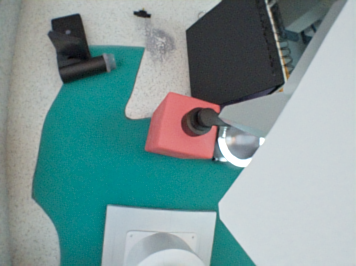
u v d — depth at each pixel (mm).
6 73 301
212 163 396
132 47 386
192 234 345
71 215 312
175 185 370
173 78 403
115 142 352
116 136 354
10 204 289
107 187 337
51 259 293
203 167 390
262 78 266
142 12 396
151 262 254
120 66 374
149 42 400
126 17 396
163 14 420
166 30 416
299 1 1511
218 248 374
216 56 344
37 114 323
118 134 356
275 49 234
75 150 331
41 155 314
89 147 339
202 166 390
